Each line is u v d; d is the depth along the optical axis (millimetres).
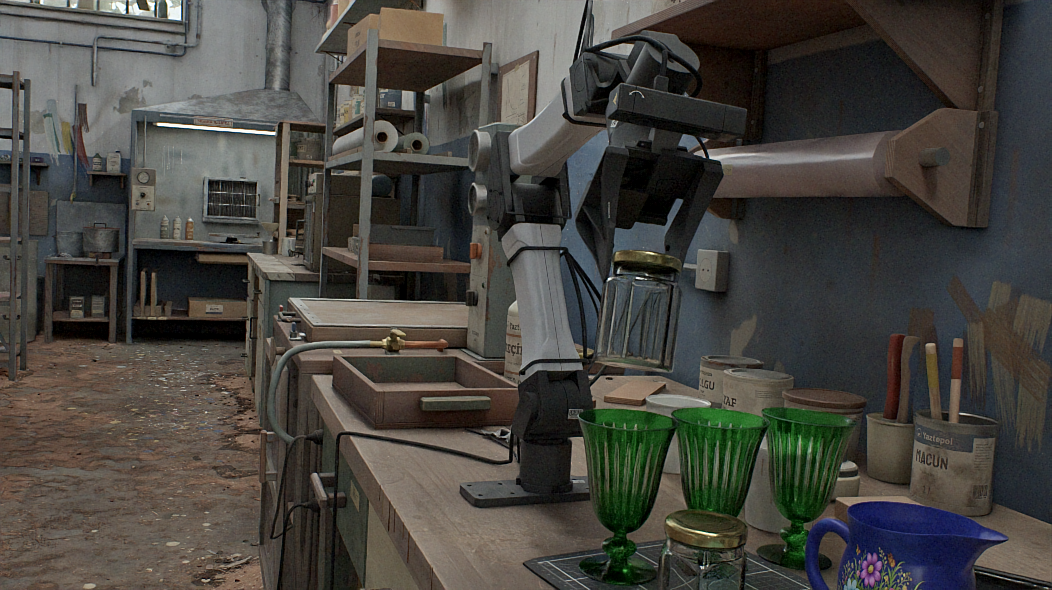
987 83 1313
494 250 2218
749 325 1893
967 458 1174
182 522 3519
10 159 7958
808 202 1721
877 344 1536
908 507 782
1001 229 1305
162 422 5075
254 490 3962
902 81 1498
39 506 3608
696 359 2091
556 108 1103
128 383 6084
